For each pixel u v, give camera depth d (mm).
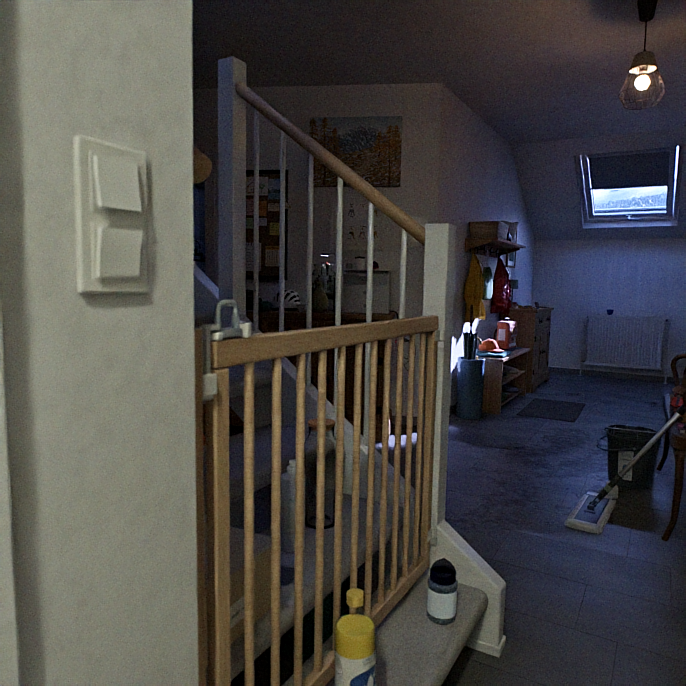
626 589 1920
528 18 2901
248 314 3732
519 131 5035
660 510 2617
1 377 487
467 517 2501
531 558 2132
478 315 4473
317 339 1015
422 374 1488
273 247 4115
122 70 593
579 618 1747
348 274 3744
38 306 532
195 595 746
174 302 680
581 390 5655
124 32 592
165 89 645
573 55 3353
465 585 1584
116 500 626
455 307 4431
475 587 1577
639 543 2271
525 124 4813
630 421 4368
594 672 1500
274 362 924
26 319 523
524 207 6233
